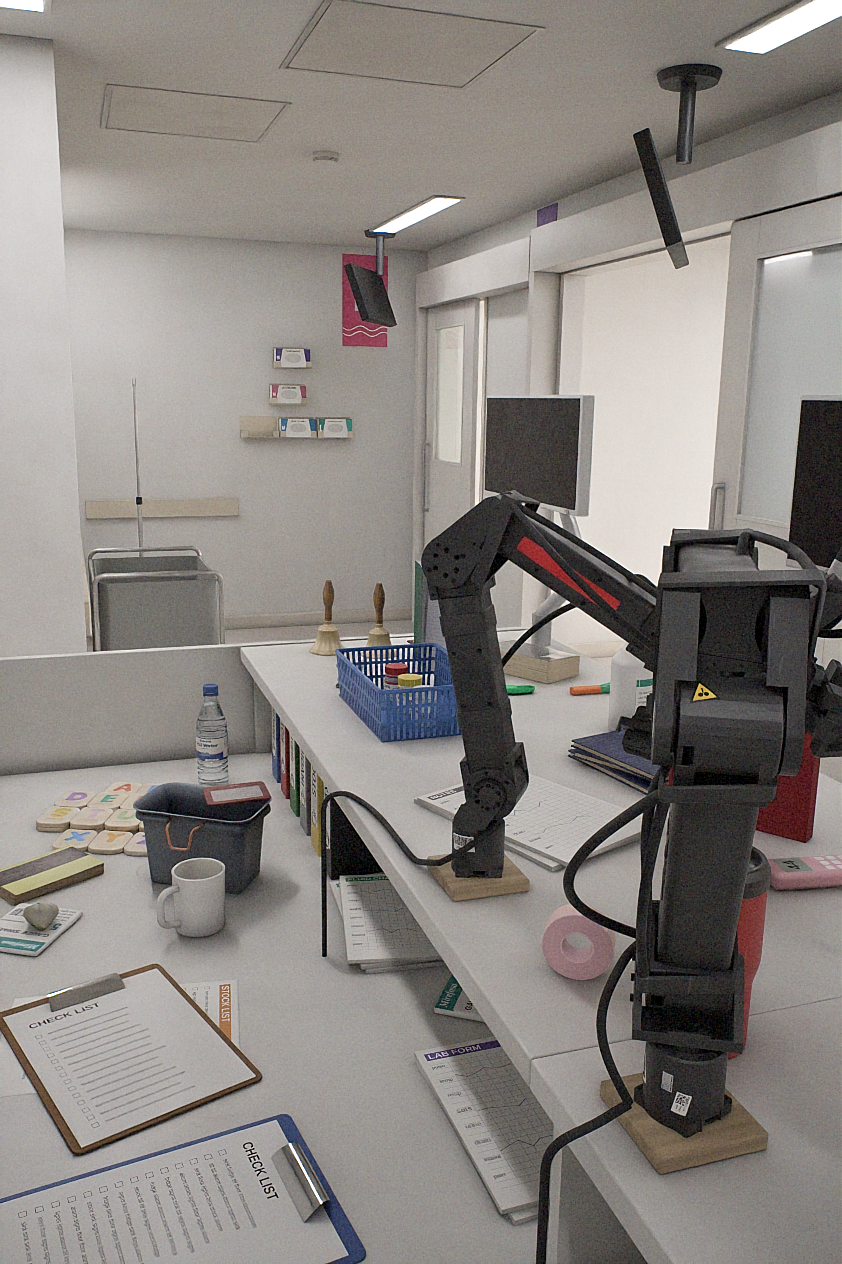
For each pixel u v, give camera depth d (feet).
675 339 20.928
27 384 10.466
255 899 5.550
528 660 6.842
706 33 9.484
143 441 22.545
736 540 2.666
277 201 17.926
